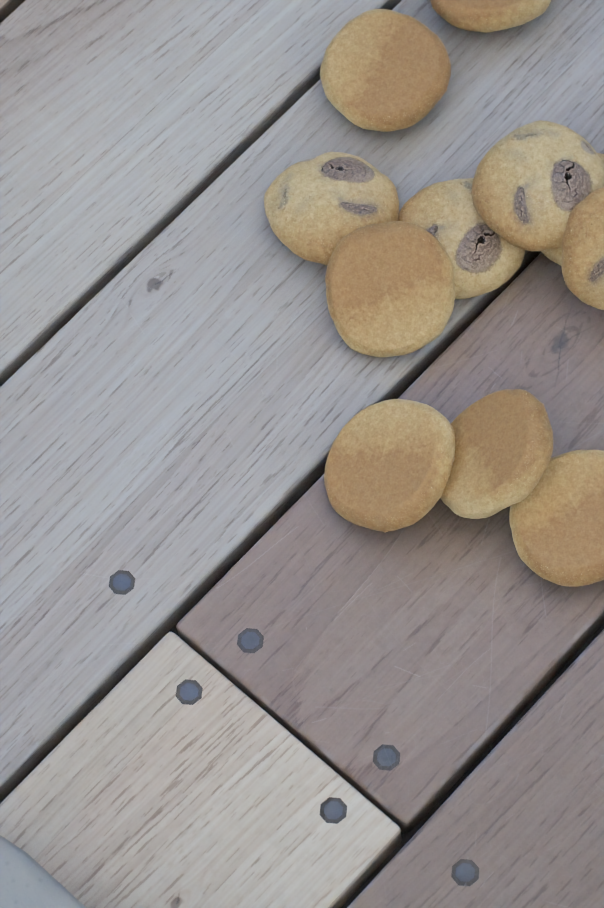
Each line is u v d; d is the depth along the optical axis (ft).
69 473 3.941
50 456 3.955
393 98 4.083
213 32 4.243
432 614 3.810
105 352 4.020
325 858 3.673
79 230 4.111
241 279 4.055
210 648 3.813
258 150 4.146
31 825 3.723
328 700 3.768
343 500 3.827
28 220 4.125
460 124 4.139
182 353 4.010
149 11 4.268
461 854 3.661
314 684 3.780
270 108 4.179
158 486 3.922
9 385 4.009
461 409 3.940
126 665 3.838
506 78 4.167
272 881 3.665
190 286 4.056
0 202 4.142
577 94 4.146
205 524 3.892
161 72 4.219
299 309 4.026
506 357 3.970
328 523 3.880
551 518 3.781
